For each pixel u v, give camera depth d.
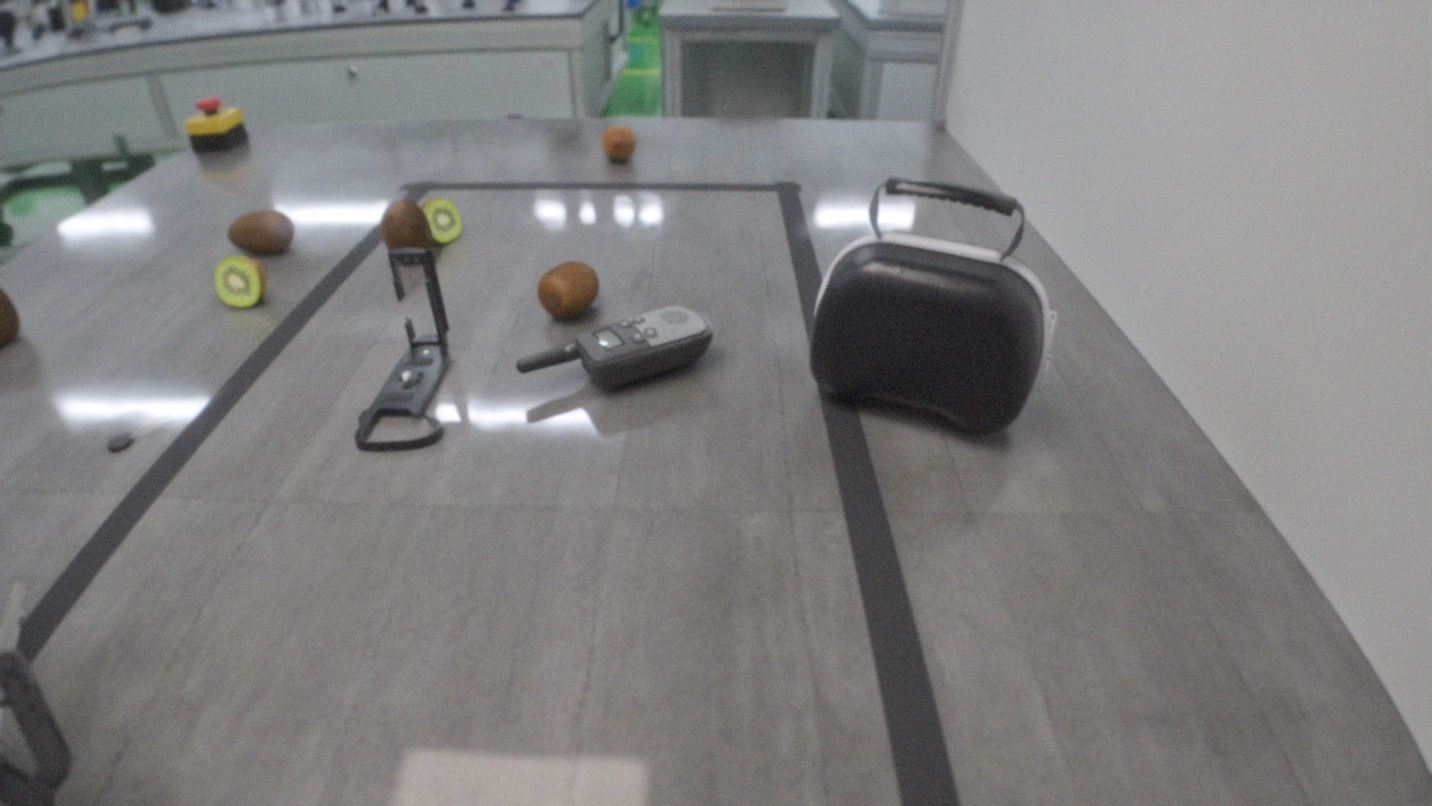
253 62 1.910
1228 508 0.483
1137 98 0.635
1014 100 0.917
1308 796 0.318
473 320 0.685
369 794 0.330
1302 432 0.444
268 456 0.526
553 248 0.813
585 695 0.376
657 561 0.449
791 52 2.227
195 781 0.328
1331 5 0.395
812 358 0.559
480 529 0.470
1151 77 0.611
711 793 0.335
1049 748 0.349
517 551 0.455
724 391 0.594
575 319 0.687
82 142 2.034
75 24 1.907
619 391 0.593
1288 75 0.444
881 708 0.370
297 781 0.332
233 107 1.987
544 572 0.442
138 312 0.704
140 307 0.713
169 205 0.948
